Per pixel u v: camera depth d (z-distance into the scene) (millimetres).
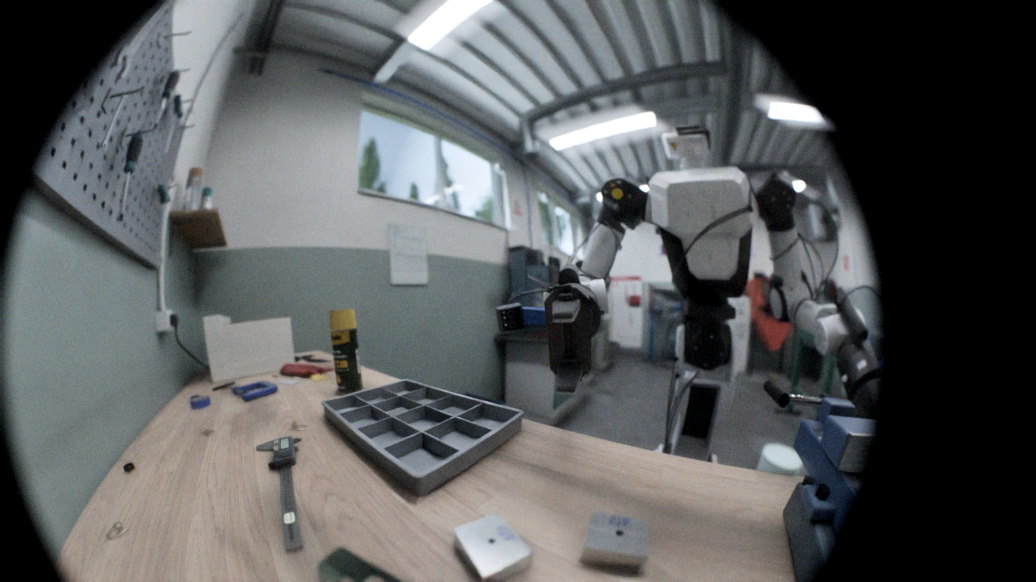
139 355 341
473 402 426
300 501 213
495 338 2428
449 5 580
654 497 166
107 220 156
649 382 2717
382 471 278
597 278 612
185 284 758
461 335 2192
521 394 2428
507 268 2583
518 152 2555
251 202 1038
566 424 2039
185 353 719
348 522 192
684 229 347
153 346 427
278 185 1120
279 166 1094
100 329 188
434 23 722
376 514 206
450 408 457
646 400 2211
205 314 963
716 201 266
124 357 271
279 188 1128
